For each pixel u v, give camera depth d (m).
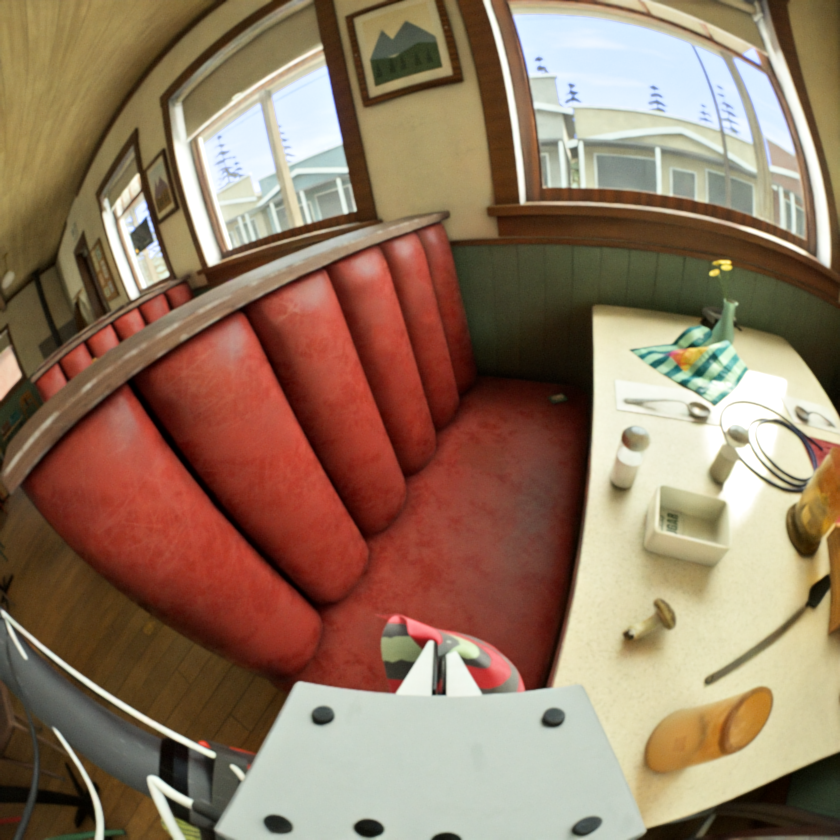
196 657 0.880
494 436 0.947
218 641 0.366
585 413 0.988
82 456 0.227
